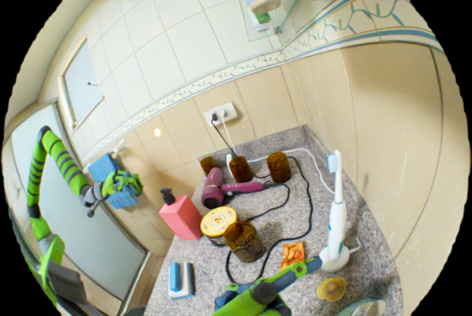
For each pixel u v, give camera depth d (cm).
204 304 27.4
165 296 30.7
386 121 15.1
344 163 36.9
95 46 59.4
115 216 125.1
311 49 31.1
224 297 12.6
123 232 126.6
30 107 64.1
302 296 22.9
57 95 75.1
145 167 95.1
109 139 88.9
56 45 45.5
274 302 10.2
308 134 66.0
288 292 25.0
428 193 7.8
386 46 8.9
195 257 41.8
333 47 21.0
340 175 17.6
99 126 85.3
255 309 8.8
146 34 58.9
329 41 21.2
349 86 22.6
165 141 85.4
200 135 81.9
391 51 8.5
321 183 49.4
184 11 53.4
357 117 23.6
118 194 98.7
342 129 32.6
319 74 34.2
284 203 48.2
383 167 18.4
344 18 13.0
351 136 28.7
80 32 50.9
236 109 74.3
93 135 89.1
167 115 78.6
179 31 58.7
